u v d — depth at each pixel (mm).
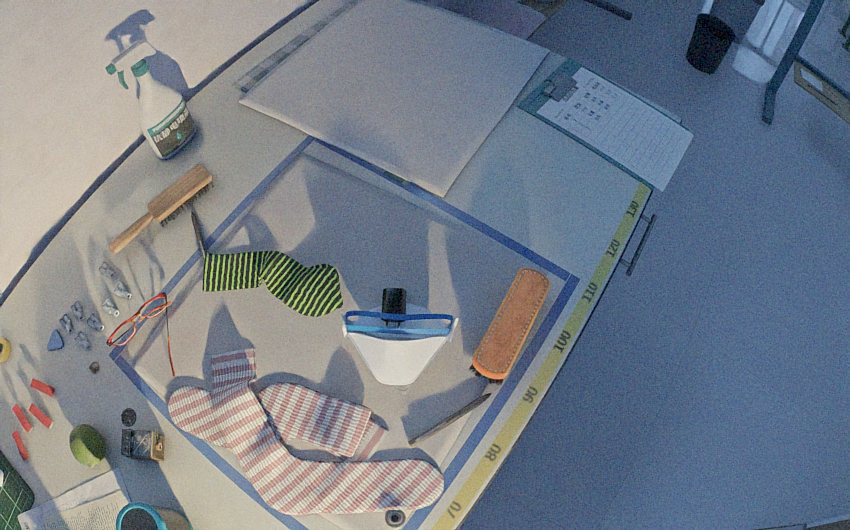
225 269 812
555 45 2296
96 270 822
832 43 2630
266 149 940
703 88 2186
